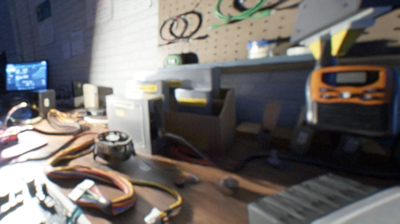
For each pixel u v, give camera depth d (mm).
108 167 413
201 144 479
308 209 264
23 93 2017
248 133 532
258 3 567
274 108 460
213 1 662
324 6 390
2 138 538
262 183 362
